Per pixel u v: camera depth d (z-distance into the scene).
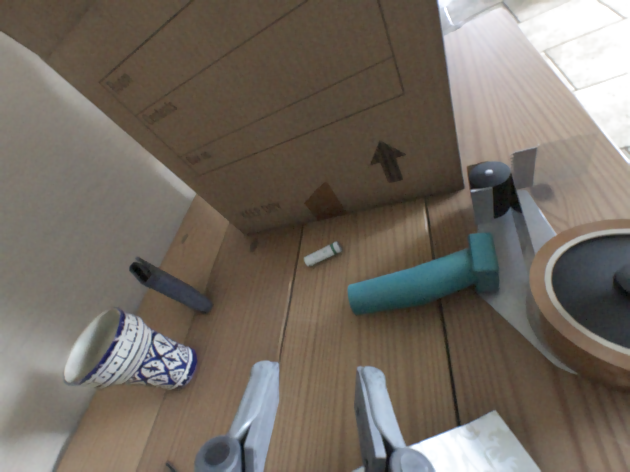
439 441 0.159
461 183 0.304
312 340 0.297
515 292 0.228
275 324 0.334
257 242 0.444
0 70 0.423
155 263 0.579
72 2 0.216
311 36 0.210
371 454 0.096
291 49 0.220
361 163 0.303
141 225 0.568
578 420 0.174
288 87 0.245
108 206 0.520
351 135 0.275
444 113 0.243
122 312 0.296
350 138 0.278
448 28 2.077
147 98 0.279
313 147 0.295
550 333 0.175
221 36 0.221
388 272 0.299
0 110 0.414
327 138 0.283
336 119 0.263
